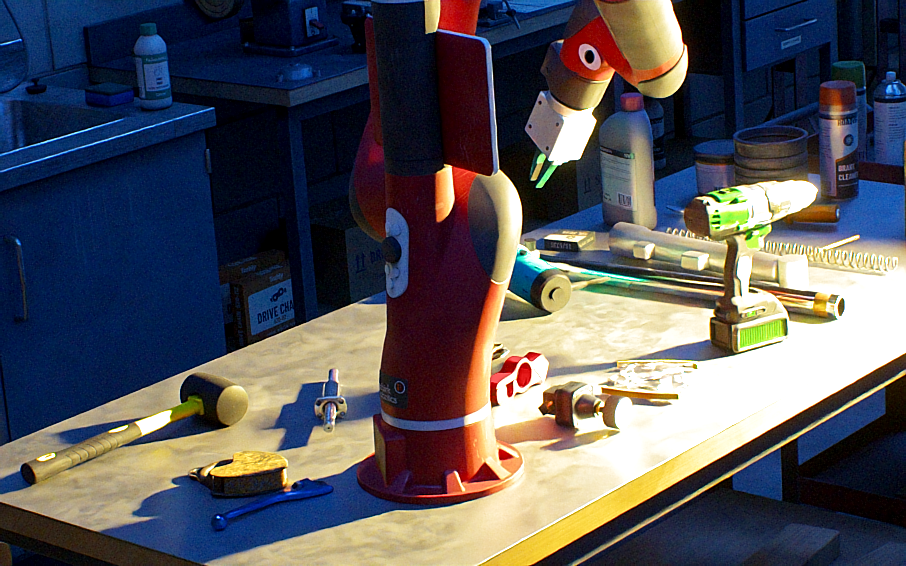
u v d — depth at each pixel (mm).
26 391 4666
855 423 5427
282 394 3290
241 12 5776
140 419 3232
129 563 2837
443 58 2781
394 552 2737
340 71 5172
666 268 3733
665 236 3732
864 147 4455
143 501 2943
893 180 4310
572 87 3416
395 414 2894
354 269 5749
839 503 4582
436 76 2795
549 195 6389
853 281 3600
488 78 2728
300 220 5176
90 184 4720
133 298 4851
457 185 2878
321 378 3343
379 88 2813
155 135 4800
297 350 3471
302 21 5388
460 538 2762
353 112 6165
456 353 2853
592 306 3573
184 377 3389
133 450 3119
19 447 3160
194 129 4881
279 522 2847
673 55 3229
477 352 2866
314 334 3538
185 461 3066
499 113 6626
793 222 3924
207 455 3082
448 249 2846
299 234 5180
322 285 5815
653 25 3141
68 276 4709
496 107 6612
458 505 2859
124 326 4842
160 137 4811
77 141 4700
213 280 5019
